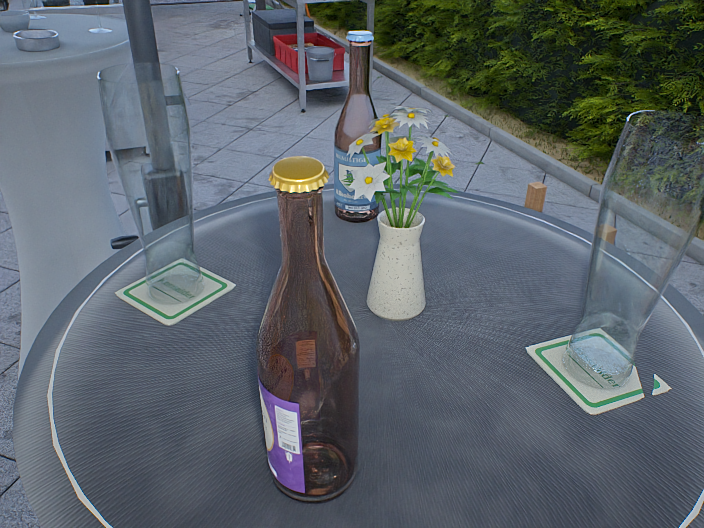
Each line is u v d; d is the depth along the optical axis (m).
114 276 0.714
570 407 0.534
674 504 0.462
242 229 0.797
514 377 0.565
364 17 6.595
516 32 4.227
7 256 2.820
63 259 1.974
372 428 0.511
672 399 0.549
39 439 0.512
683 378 0.575
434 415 0.524
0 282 2.640
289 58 4.852
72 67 1.568
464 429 0.511
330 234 0.788
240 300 0.663
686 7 2.984
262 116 4.515
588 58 3.584
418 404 0.535
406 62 5.729
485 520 0.440
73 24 1.848
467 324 0.632
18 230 1.898
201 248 0.755
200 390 0.546
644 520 0.449
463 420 0.520
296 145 4.036
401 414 0.524
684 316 0.666
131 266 0.730
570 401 0.541
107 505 0.455
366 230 0.798
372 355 0.589
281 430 0.404
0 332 2.355
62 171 1.825
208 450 0.489
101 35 1.733
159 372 0.565
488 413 0.527
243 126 4.328
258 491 0.457
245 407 0.529
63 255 1.969
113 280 0.705
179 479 0.467
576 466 0.481
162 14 7.728
